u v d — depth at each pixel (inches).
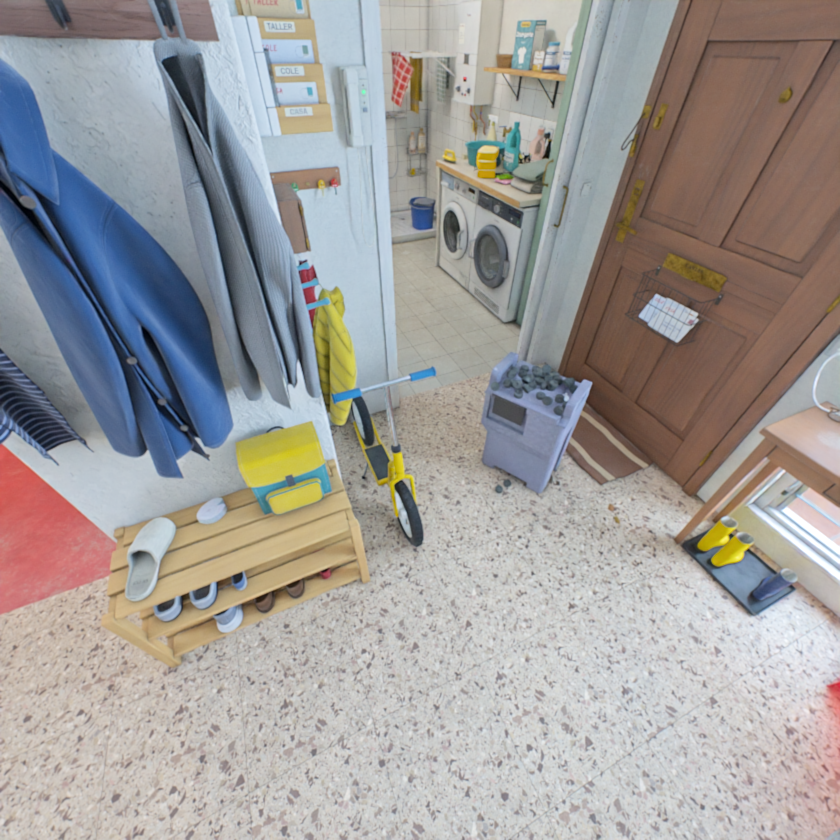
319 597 63.65
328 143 56.13
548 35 105.64
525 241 106.92
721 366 65.18
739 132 54.73
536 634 59.79
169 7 26.30
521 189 103.92
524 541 70.63
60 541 70.99
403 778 48.52
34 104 24.50
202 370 40.52
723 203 58.44
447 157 126.54
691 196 62.21
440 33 147.76
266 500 52.05
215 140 28.89
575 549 69.57
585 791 47.84
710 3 53.94
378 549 69.50
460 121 151.17
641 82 66.08
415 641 59.06
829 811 47.21
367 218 64.82
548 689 54.90
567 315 96.42
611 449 85.90
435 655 57.76
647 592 64.36
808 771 49.54
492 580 65.59
